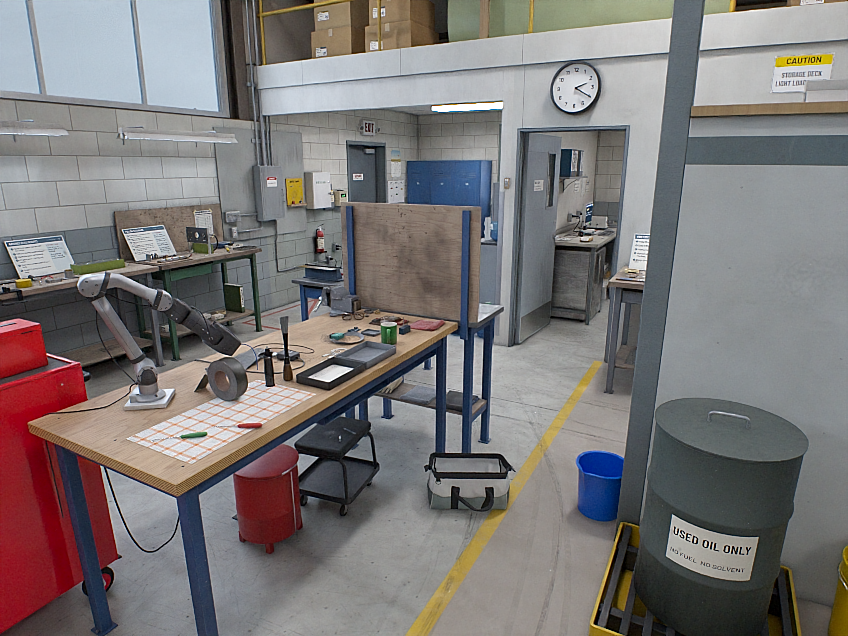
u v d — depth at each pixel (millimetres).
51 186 4346
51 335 4499
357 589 2272
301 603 2196
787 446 1702
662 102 4220
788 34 3725
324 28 5962
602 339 5596
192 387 2077
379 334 2740
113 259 4543
